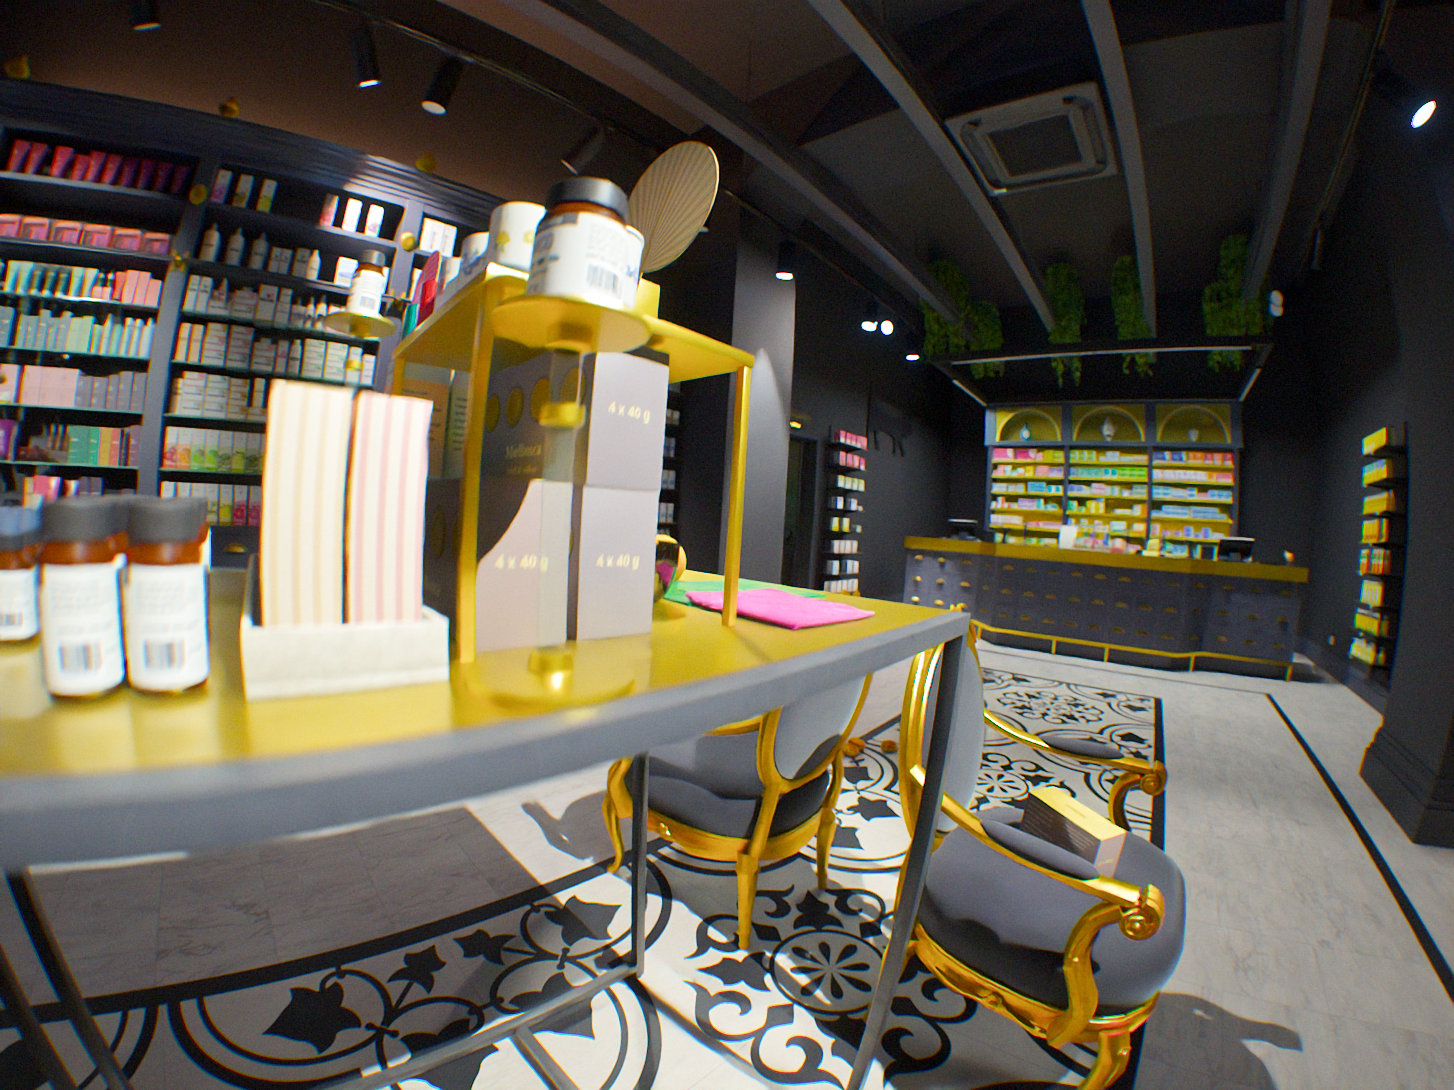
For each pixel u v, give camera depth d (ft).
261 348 6.686
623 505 1.416
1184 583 13.088
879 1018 2.182
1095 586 15.089
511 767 0.712
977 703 3.716
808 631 1.665
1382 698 7.596
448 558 1.256
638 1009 3.293
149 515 0.580
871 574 23.398
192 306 5.740
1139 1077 2.123
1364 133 4.298
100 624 0.527
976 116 8.165
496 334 1.398
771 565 14.345
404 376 1.673
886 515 24.100
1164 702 10.592
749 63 10.044
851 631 1.693
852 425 21.418
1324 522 13.347
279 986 2.633
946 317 18.926
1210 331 14.246
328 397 0.780
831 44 9.900
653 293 1.835
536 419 1.521
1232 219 12.138
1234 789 6.018
